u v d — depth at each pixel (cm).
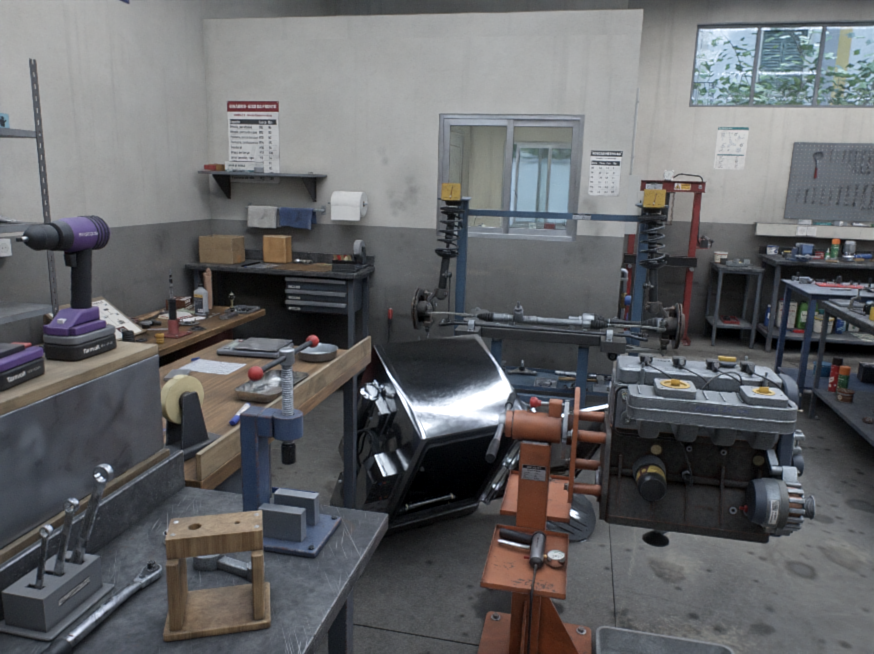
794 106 666.0
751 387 165.2
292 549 114.0
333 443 394.5
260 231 513.0
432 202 480.1
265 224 499.9
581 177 454.9
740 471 184.1
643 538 201.4
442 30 455.3
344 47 471.7
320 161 491.9
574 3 683.0
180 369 217.8
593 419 204.3
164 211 461.8
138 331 384.4
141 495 124.1
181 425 150.4
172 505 130.2
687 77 674.2
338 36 471.1
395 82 468.9
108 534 115.9
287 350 112.8
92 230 121.1
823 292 461.2
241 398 191.6
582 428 306.7
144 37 428.5
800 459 179.4
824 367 496.1
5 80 329.8
